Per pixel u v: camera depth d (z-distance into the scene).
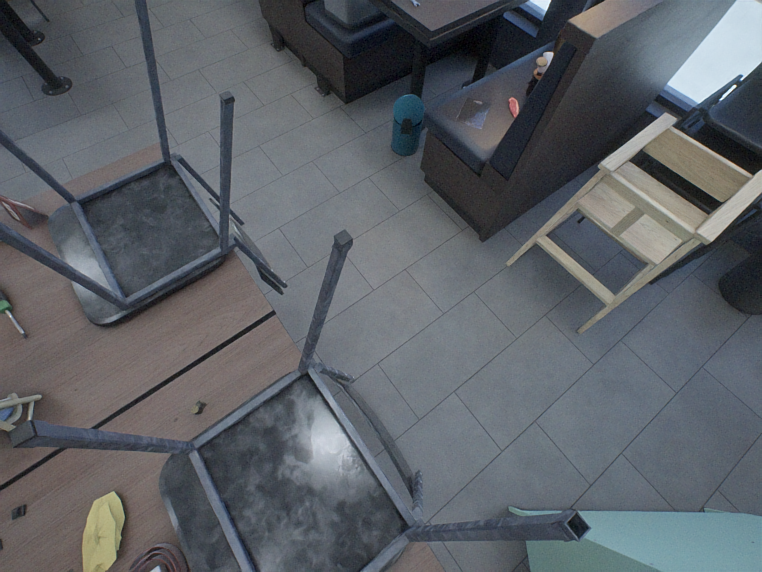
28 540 0.717
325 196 2.040
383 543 0.694
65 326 0.907
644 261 1.726
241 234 1.261
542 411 1.550
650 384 1.606
